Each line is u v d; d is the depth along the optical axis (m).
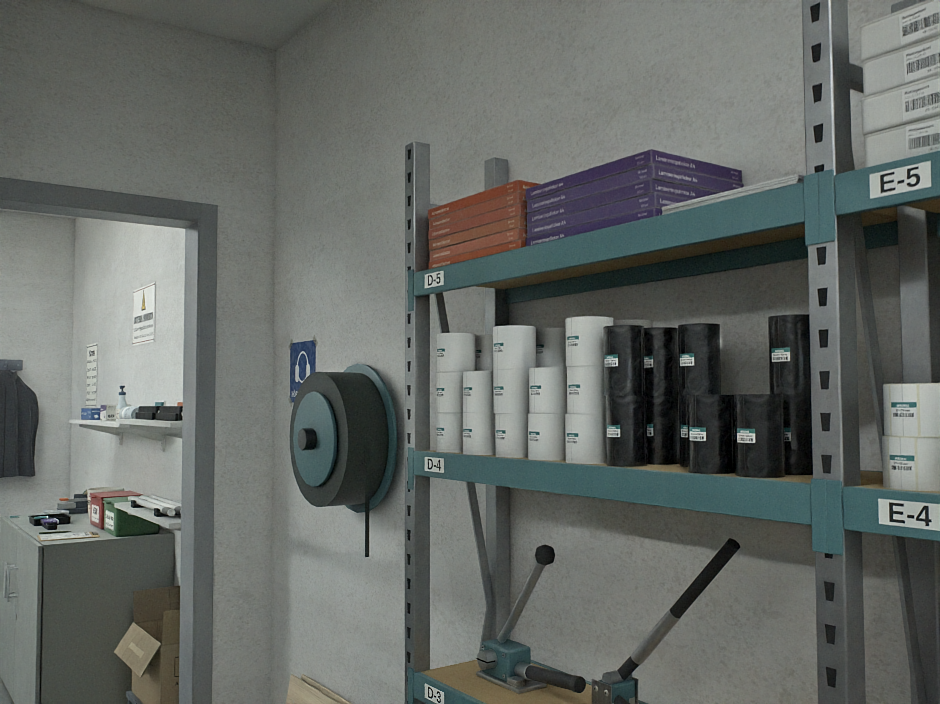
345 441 2.254
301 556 2.832
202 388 2.907
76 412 5.763
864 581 1.261
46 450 5.808
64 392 5.888
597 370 1.427
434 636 2.179
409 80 2.355
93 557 3.738
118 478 4.805
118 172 2.793
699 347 1.333
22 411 5.638
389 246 2.418
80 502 4.660
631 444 1.351
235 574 2.956
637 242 1.299
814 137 1.064
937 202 1.108
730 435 1.219
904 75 0.996
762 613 1.400
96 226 5.430
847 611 1.016
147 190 2.843
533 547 1.873
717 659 1.470
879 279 1.255
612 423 1.365
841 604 1.018
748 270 1.441
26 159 2.639
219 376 2.955
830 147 1.046
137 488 4.479
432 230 1.799
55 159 2.686
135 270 4.632
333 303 2.693
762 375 1.413
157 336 4.257
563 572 1.793
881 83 1.017
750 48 1.449
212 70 2.987
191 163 2.931
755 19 1.443
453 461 1.680
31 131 2.651
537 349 1.663
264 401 3.043
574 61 1.809
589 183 1.423
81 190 2.715
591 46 1.768
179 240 4.008
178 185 2.903
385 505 2.396
